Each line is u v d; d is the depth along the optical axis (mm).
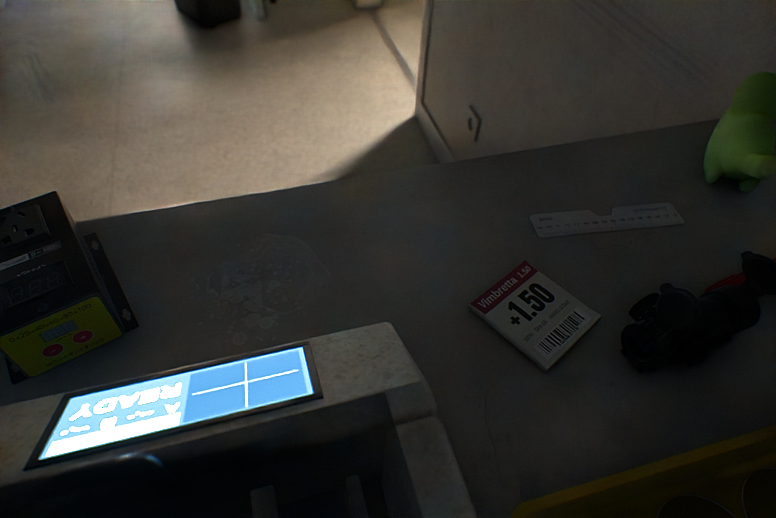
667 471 340
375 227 532
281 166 1965
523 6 1269
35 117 2123
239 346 437
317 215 541
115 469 200
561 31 1142
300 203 552
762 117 551
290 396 273
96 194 1837
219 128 2110
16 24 2632
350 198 559
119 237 513
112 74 2352
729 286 449
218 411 267
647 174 600
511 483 370
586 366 434
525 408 408
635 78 954
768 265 409
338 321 456
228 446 249
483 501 362
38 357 401
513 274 486
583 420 403
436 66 1899
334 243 516
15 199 1809
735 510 359
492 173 593
